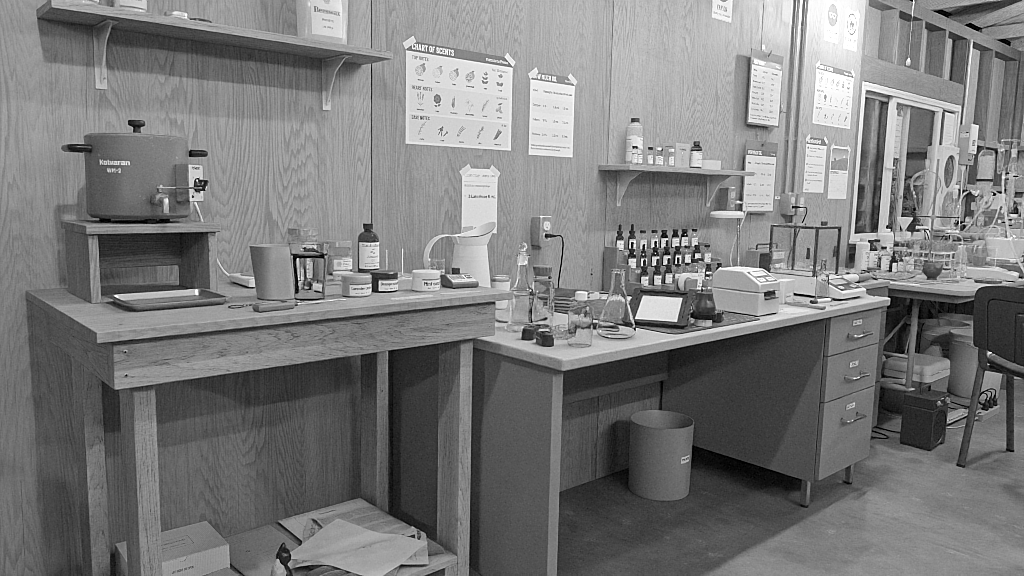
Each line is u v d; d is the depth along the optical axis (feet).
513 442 6.265
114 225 4.916
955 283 12.009
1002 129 19.721
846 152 13.637
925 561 7.911
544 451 5.992
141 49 5.787
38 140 5.407
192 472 6.409
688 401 10.305
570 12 8.731
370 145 7.194
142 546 4.499
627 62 9.476
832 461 9.186
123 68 5.719
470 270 7.127
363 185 7.192
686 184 10.569
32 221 5.438
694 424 10.258
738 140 11.305
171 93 5.965
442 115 7.701
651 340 6.495
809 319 8.219
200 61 6.084
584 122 9.084
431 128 7.630
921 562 7.888
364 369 7.074
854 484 9.990
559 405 5.943
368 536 6.426
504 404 6.317
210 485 6.525
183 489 6.374
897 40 15.199
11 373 5.455
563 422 9.427
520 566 6.308
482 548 6.677
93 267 4.890
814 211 13.096
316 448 7.169
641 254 9.699
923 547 8.228
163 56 5.896
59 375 5.662
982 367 10.436
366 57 6.634
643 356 10.113
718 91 10.830
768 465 9.469
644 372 10.166
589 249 9.392
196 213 6.195
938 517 9.012
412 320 5.462
